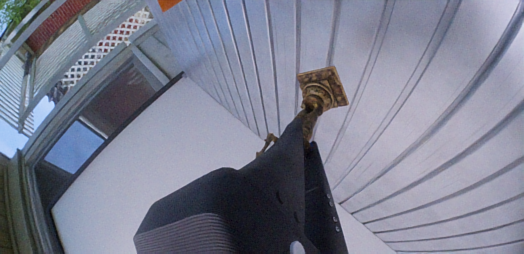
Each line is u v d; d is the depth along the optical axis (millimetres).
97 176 831
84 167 857
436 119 182
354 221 608
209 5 387
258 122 689
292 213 66
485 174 147
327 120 372
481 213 171
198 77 870
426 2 117
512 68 76
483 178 152
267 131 697
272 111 538
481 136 136
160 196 749
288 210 65
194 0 411
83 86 1435
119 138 911
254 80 488
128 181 798
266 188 63
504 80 88
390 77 204
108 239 684
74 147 1196
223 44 482
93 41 1703
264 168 71
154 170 805
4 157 1213
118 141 904
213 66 632
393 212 391
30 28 1102
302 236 50
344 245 94
